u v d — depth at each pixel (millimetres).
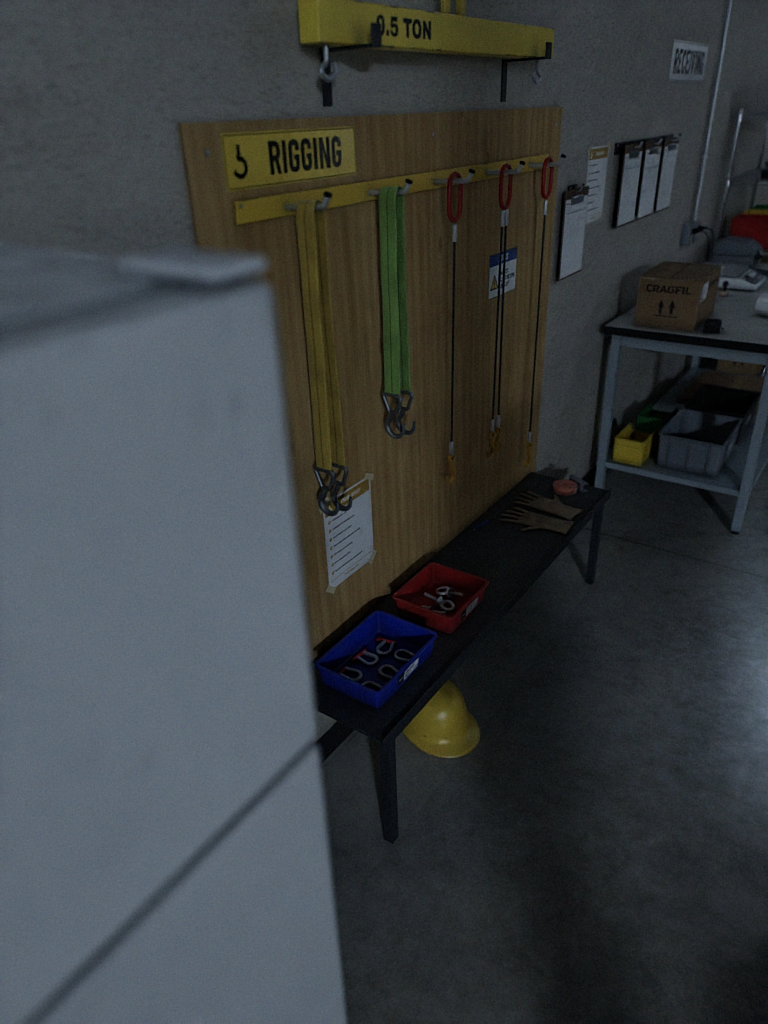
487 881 1921
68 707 490
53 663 472
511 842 2020
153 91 1253
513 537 2641
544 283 2744
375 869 1963
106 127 1200
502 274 2447
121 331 453
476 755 2296
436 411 2312
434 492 2438
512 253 2468
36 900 510
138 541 504
